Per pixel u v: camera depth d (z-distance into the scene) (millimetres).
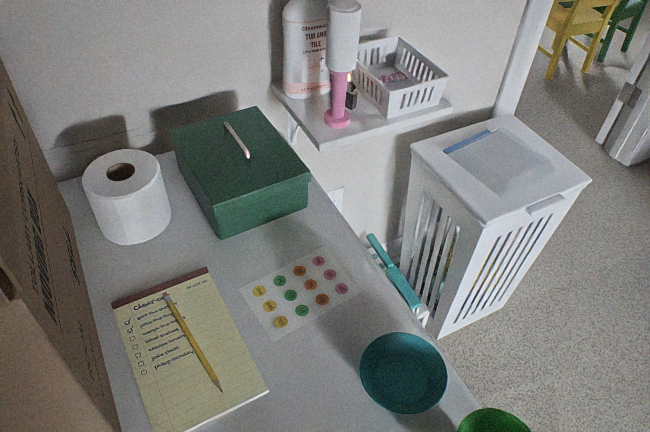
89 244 769
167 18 820
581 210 1935
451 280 1306
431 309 1475
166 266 747
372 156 1302
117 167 752
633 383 1438
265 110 1042
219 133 842
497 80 1336
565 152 2183
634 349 1518
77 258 716
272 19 911
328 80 956
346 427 595
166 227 801
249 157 773
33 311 373
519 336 1536
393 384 631
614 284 1690
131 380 622
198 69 908
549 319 1583
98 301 699
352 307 713
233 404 602
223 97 973
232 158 799
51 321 421
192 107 955
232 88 969
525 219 1173
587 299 1642
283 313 700
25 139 602
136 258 755
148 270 741
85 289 690
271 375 637
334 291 729
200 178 763
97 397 504
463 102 1331
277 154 810
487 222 1070
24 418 444
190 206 835
